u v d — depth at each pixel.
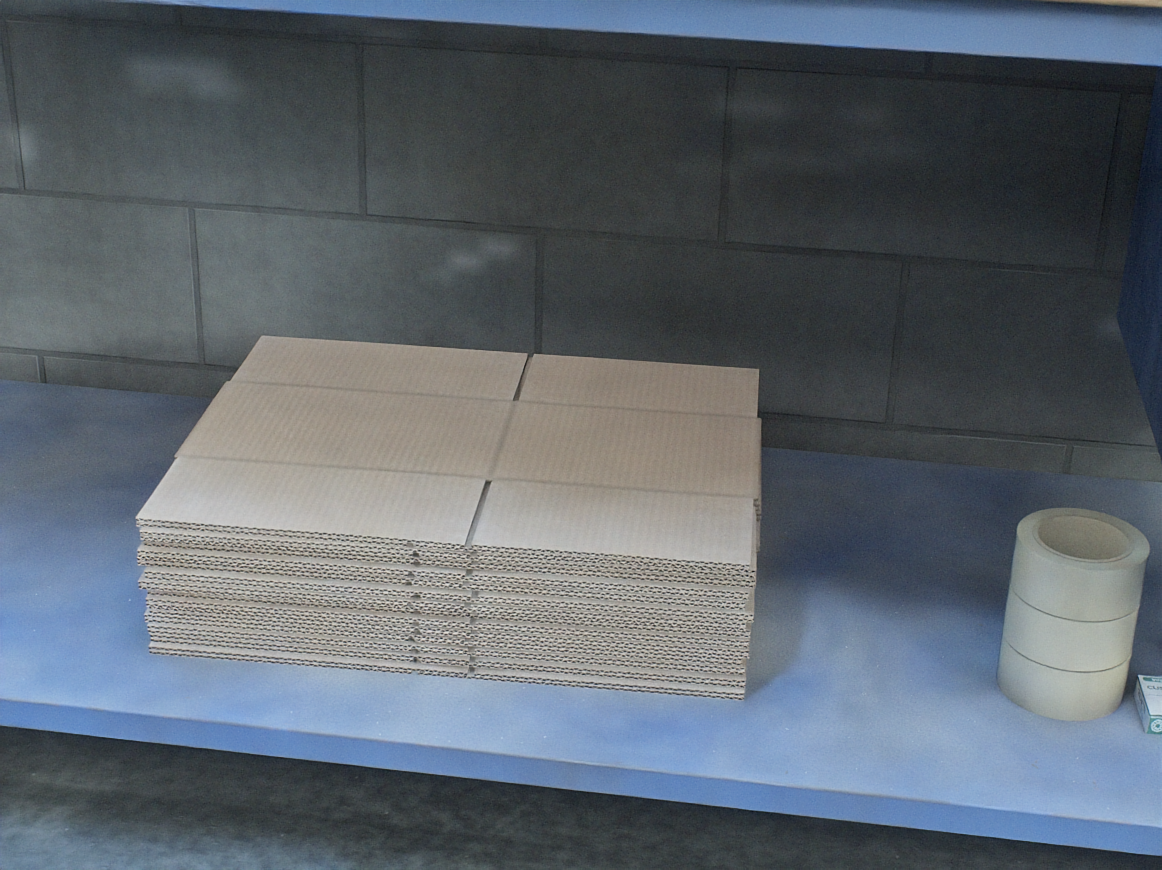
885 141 1.908
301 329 2.101
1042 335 1.973
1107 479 1.986
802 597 1.741
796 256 1.976
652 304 2.024
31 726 1.562
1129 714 1.578
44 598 1.702
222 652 1.612
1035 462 2.038
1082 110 1.864
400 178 2.004
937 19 1.120
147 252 2.088
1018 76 1.859
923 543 1.844
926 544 1.843
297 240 2.054
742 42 1.886
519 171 1.981
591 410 1.789
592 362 1.896
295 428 1.735
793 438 2.069
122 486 1.908
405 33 1.934
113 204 2.068
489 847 1.673
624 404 1.804
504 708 1.560
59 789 1.733
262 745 1.535
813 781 1.479
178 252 2.082
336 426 1.741
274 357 1.886
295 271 2.071
